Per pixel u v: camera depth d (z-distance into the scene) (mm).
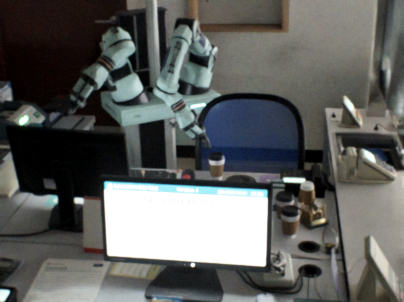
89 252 2055
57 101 3085
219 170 2506
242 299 1813
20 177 2245
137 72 3128
